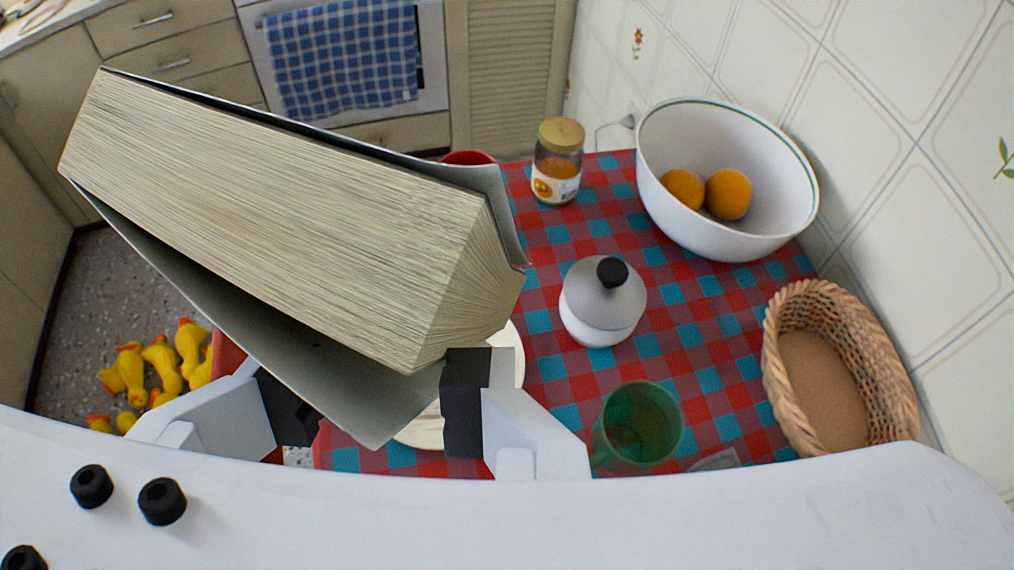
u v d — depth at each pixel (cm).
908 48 38.6
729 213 62.2
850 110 50.2
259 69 125.8
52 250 130.7
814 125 57.5
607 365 53.0
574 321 50.1
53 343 128.0
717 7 72.0
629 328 49.8
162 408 7.3
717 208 62.7
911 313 45.6
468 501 5.0
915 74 38.8
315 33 115.6
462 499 5.1
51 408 114.5
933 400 42.4
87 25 93.0
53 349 126.7
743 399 50.6
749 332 55.6
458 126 163.4
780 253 63.0
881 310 50.6
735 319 56.6
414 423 47.2
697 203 60.9
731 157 66.9
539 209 65.9
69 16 87.9
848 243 55.3
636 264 61.0
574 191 64.4
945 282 40.0
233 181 8.0
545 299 57.7
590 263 51.6
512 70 149.7
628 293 49.0
